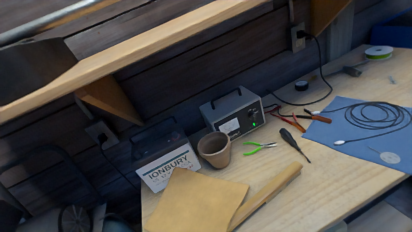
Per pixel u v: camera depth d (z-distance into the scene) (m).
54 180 0.764
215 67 0.782
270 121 0.742
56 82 0.330
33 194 0.761
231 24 0.727
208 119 0.664
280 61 0.882
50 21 0.387
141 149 0.621
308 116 0.672
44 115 0.648
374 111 0.605
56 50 0.440
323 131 0.612
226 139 0.627
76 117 0.683
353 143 0.541
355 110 0.636
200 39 0.712
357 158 0.503
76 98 0.638
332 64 0.916
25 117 0.631
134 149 0.635
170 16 0.643
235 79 0.841
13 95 0.314
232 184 0.566
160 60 0.696
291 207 0.463
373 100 0.645
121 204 0.940
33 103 0.304
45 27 0.390
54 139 0.691
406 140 0.495
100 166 0.805
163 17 0.637
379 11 0.952
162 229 0.530
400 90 0.639
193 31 0.338
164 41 0.329
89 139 0.736
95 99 0.422
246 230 0.457
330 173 0.496
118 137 0.775
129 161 0.844
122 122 0.750
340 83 0.779
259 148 0.640
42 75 0.343
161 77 0.725
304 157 0.556
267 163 0.590
